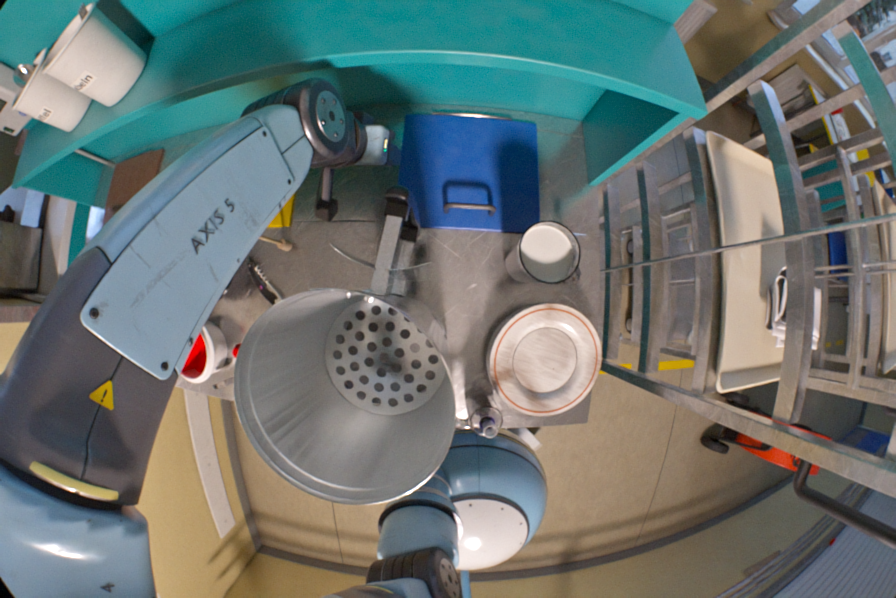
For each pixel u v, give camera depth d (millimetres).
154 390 82
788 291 224
